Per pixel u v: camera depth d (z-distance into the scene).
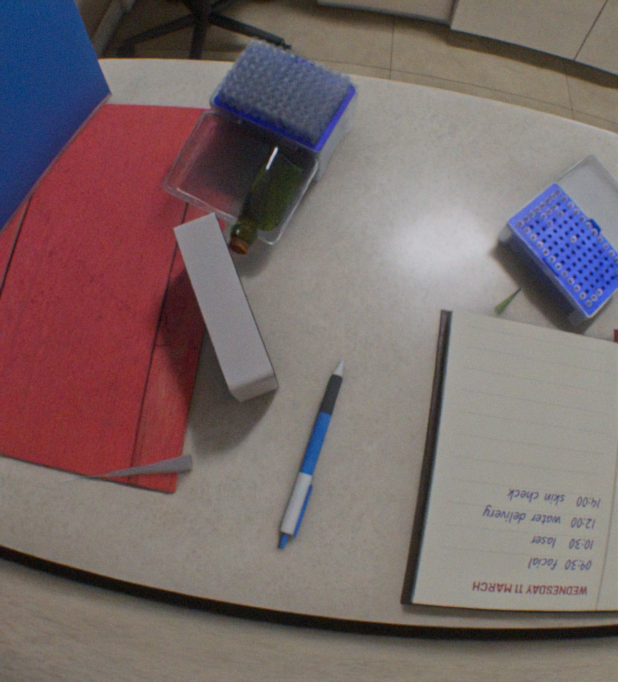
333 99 0.405
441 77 1.566
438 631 0.407
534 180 0.455
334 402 0.397
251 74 0.411
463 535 0.366
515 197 0.450
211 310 0.354
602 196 0.453
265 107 0.406
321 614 0.366
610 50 1.409
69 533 0.379
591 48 1.429
